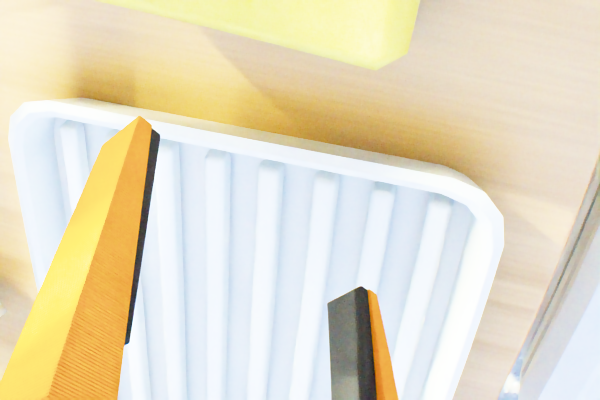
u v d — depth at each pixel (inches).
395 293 9.69
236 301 11.03
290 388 11.20
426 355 10.02
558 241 8.39
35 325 2.89
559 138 7.77
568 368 14.40
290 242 10.01
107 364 2.63
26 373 2.62
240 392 12.14
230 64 9.19
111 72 10.03
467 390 10.23
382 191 8.67
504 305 9.21
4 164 11.89
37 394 2.43
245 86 9.26
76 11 9.77
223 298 10.75
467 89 8.00
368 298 4.44
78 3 9.69
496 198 8.50
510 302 9.14
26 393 2.50
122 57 9.83
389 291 9.72
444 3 7.64
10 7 10.20
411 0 6.62
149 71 9.76
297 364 10.74
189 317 11.66
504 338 9.47
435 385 9.69
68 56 10.21
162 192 10.10
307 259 9.68
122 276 2.97
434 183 7.94
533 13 7.23
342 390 4.05
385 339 4.26
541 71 7.50
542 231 8.43
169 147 9.73
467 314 8.65
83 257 2.99
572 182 7.94
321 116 9.01
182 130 9.09
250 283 10.72
